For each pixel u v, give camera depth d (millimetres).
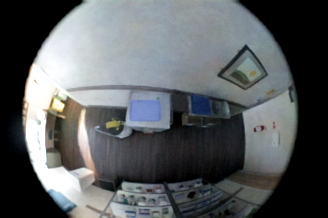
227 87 799
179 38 377
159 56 543
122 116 1687
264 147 931
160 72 725
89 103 1461
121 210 495
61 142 1141
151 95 988
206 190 910
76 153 1217
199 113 985
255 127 1453
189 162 1596
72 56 327
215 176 1534
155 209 591
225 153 1757
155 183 1371
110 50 435
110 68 628
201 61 541
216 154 1720
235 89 792
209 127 1853
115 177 1279
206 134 1836
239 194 560
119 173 1327
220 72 591
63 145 1142
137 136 1620
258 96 747
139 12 193
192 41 383
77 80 672
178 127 1791
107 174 1263
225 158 1714
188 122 1536
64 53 235
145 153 1545
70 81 640
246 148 1663
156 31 336
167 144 1657
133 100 916
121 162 1412
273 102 742
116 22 227
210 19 185
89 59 453
